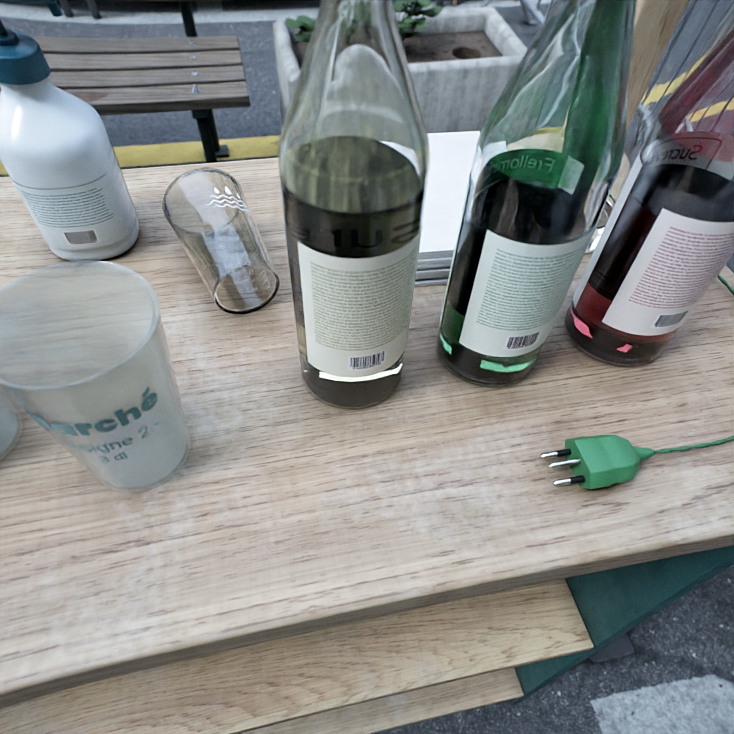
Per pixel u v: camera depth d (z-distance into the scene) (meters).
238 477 0.347
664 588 0.569
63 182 0.401
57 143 0.384
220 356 0.405
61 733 0.660
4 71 0.361
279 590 0.307
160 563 0.314
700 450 0.370
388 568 0.316
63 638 0.291
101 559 0.315
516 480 0.352
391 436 0.368
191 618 0.298
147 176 0.533
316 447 0.362
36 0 0.347
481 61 1.722
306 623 0.305
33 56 0.364
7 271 0.450
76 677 0.289
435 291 0.453
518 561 0.321
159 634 0.293
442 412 0.381
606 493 0.349
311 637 0.724
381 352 0.336
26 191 0.406
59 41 1.714
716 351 0.423
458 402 0.387
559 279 0.317
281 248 0.479
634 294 0.358
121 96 1.554
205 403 0.380
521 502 0.343
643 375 0.407
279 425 0.371
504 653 0.721
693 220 0.310
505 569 0.318
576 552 0.326
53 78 1.589
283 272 0.461
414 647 0.721
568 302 0.450
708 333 0.433
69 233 0.432
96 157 0.404
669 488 0.353
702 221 0.309
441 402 0.386
